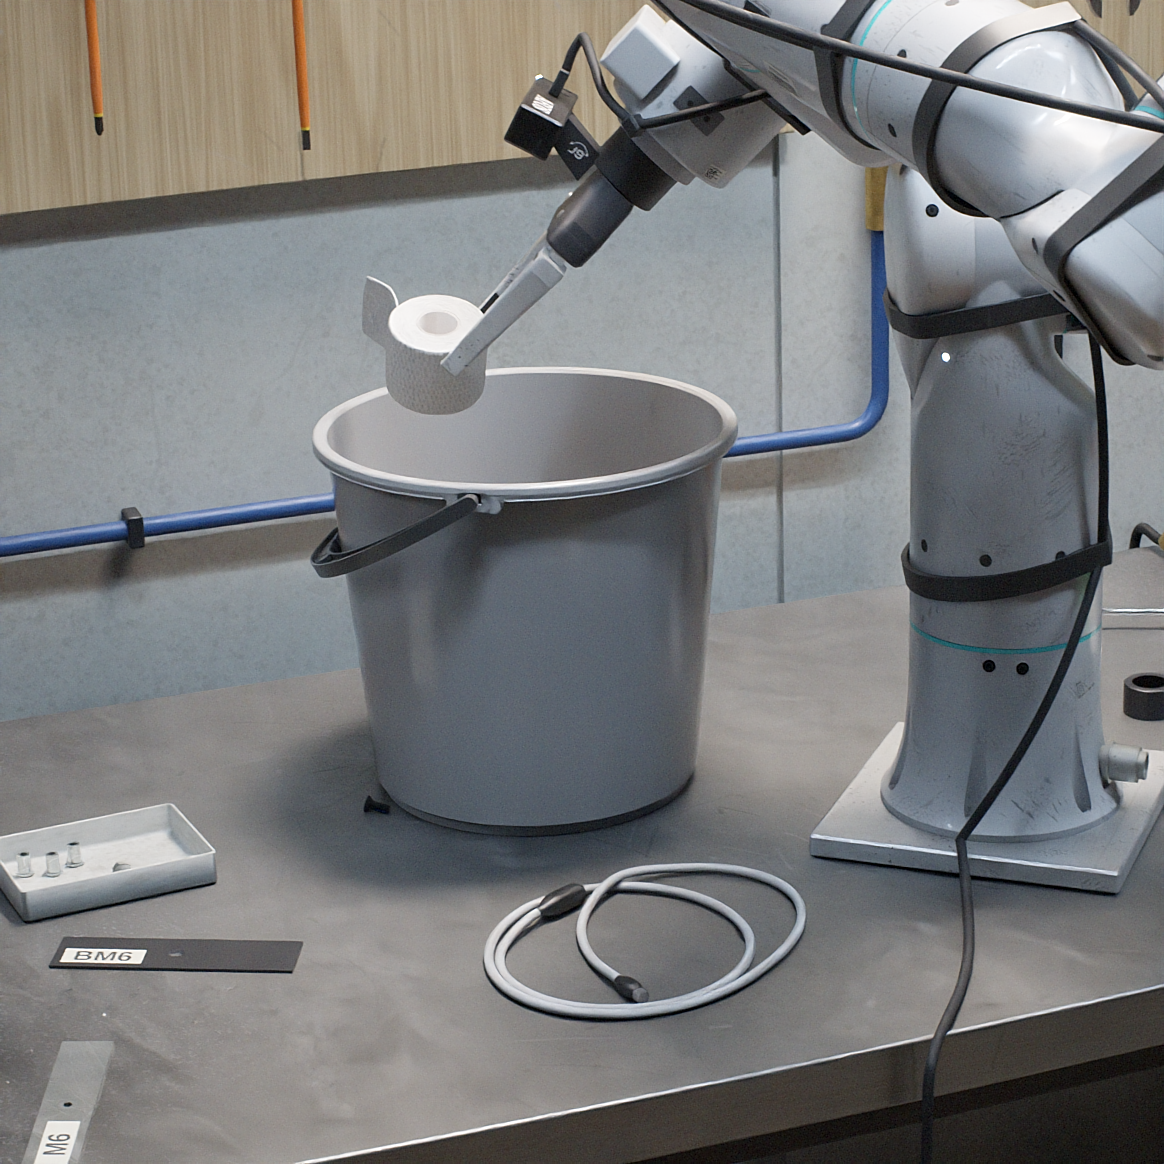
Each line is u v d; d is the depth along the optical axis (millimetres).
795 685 2219
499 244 2271
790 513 2421
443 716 1955
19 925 1868
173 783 2077
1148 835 1947
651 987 1769
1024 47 1502
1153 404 2509
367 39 2171
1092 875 1863
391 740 2001
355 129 2188
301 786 2067
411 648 1949
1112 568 2441
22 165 2111
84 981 1793
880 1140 2632
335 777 2081
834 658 2269
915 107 1540
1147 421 2511
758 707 2180
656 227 2310
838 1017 1725
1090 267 1424
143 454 2223
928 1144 1691
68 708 2260
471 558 1900
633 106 1881
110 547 2235
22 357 2170
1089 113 1446
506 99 2220
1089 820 1919
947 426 1857
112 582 2243
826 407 2404
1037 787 1908
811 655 2276
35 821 2020
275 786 2068
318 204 2214
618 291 2315
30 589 2223
